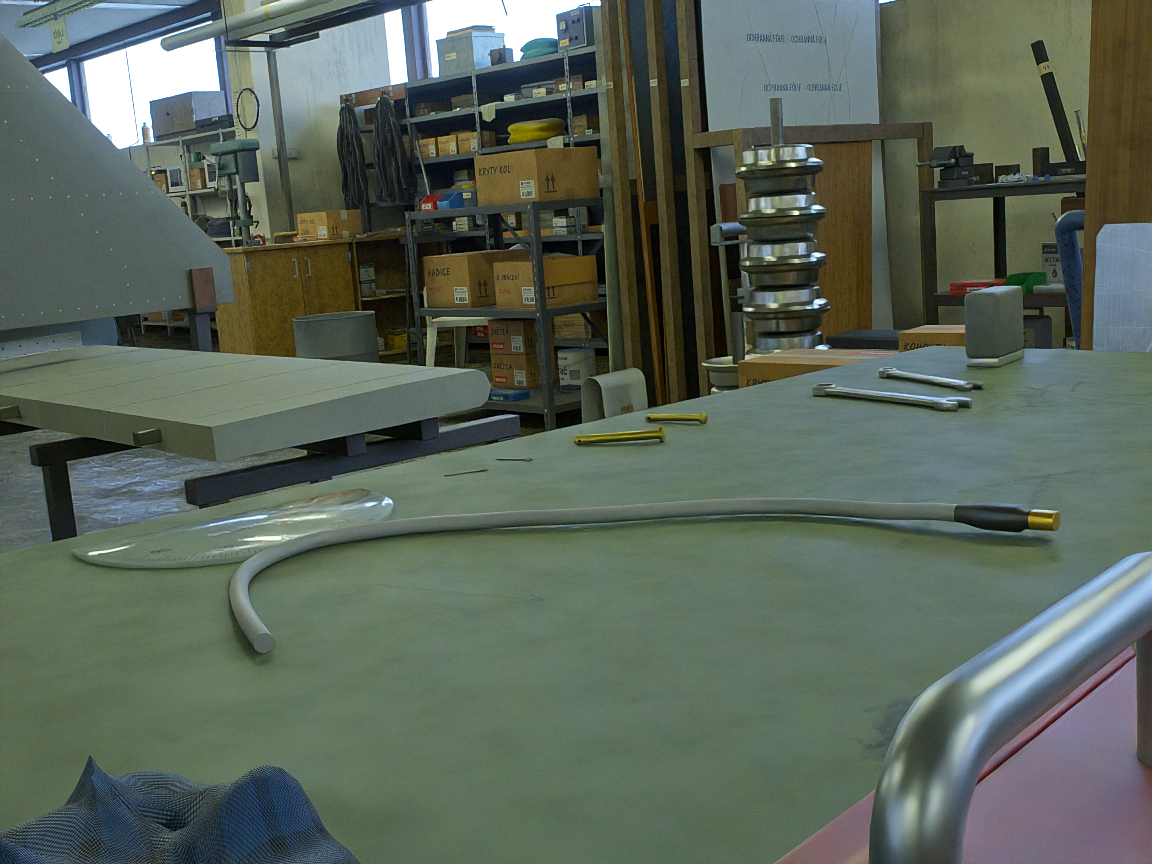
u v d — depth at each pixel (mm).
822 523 607
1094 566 511
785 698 403
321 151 10498
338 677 452
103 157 3344
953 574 515
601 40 8464
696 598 509
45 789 378
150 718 427
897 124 6137
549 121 9033
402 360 9538
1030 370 1015
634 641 466
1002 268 6209
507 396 6278
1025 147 6941
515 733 392
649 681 426
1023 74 6882
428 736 395
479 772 367
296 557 619
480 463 813
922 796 141
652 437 836
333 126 10552
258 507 735
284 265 8800
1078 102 6693
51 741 414
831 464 732
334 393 2331
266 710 427
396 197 9953
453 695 427
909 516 588
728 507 629
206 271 3518
